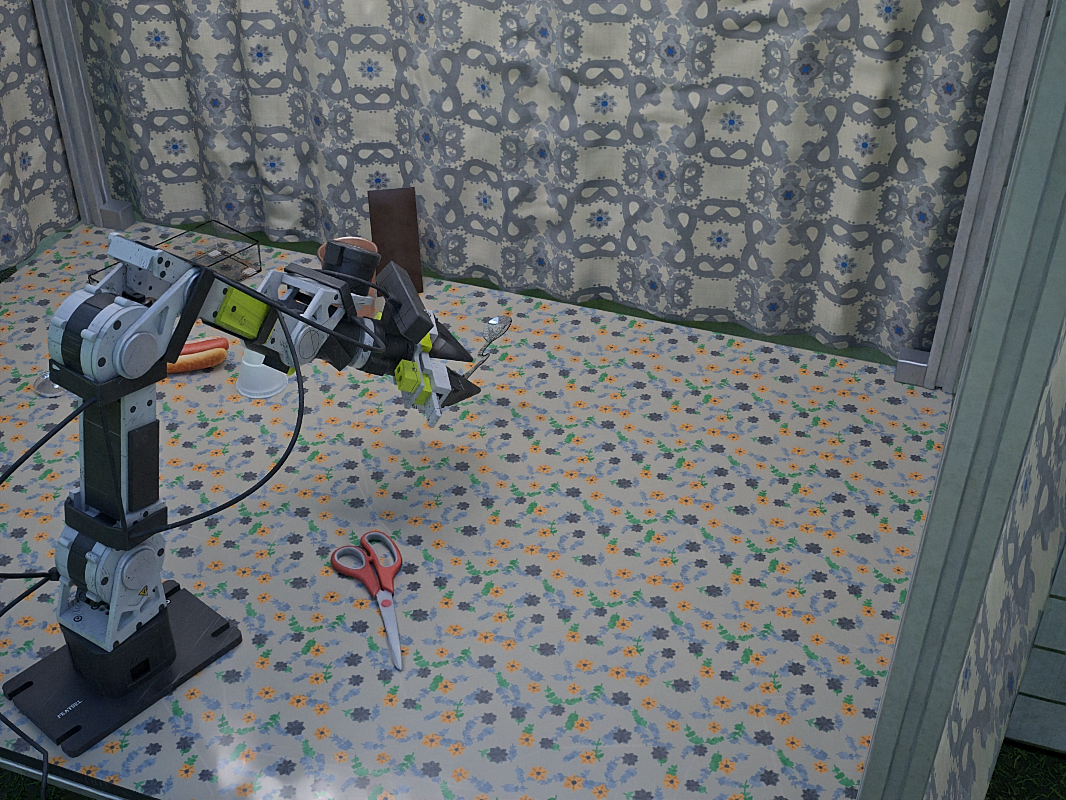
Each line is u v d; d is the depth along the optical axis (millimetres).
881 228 1727
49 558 1466
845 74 1627
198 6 1877
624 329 1869
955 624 767
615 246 1876
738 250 1815
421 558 1471
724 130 1714
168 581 1423
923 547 744
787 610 1409
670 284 1858
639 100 1726
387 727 1273
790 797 1209
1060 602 2060
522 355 1811
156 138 2030
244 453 1626
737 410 1709
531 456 1626
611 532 1510
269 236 2074
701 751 1252
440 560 1469
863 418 1697
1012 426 680
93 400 1124
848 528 1519
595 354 1815
